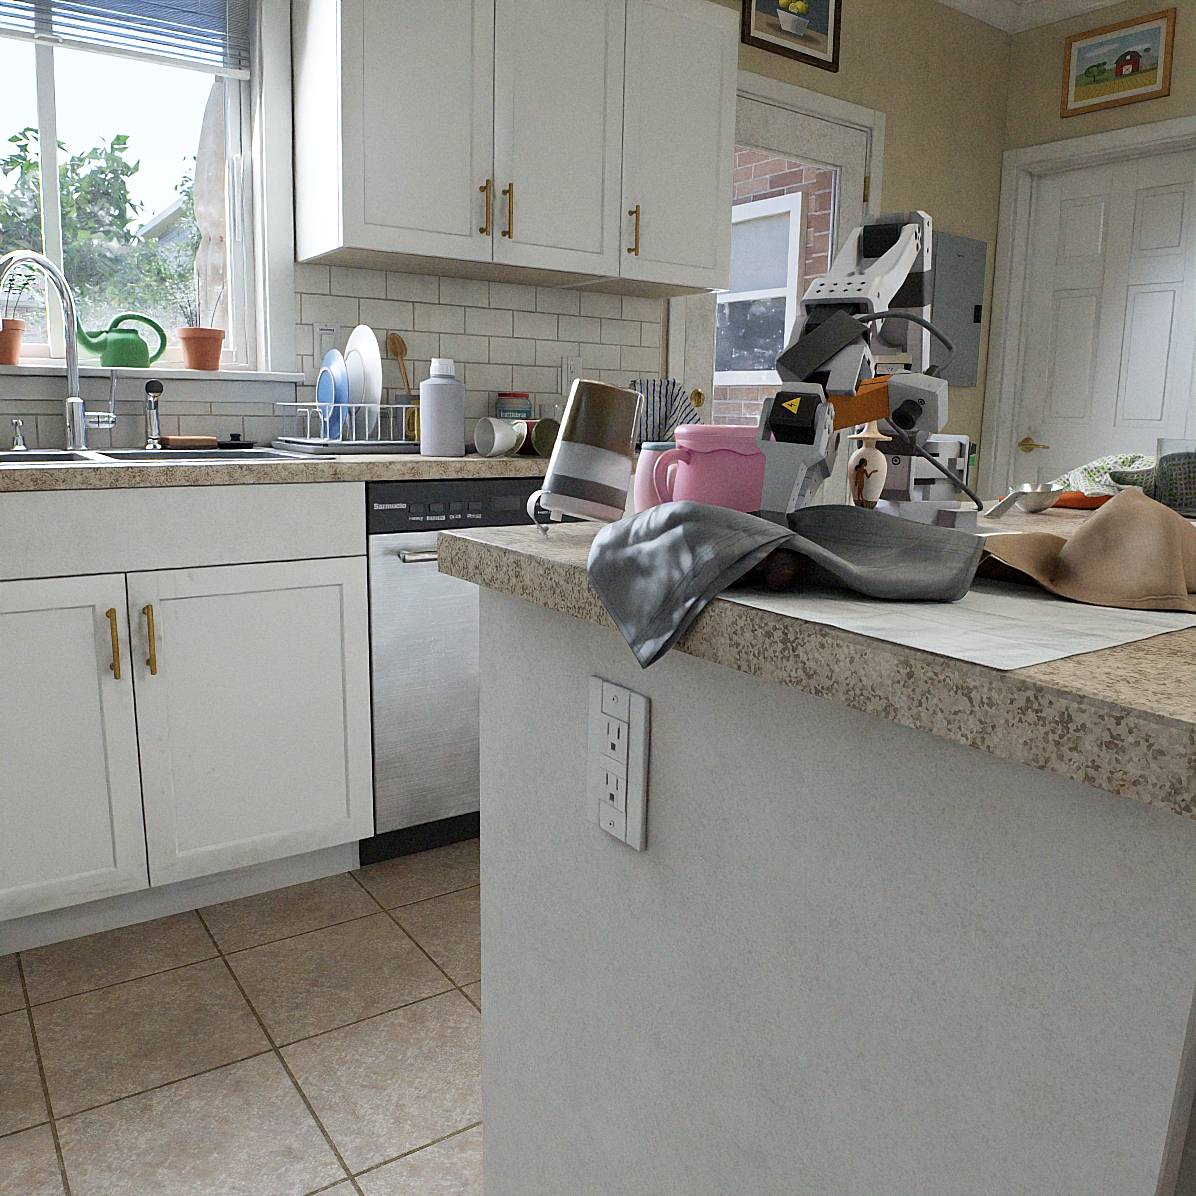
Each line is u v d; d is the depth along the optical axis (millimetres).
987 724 436
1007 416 4101
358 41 2089
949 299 3821
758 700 594
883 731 517
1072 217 3855
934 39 3593
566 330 2879
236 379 2342
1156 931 405
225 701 1871
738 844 621
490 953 927
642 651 617
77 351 2086
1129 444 3758
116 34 2112
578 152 2455
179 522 1761
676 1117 703
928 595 572
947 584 570
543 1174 882
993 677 432
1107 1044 427
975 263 3880
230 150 2279
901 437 803
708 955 656
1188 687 408
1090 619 540
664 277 2663
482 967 945
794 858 581
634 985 732
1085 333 3861
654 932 704
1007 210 3934
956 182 3793
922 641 479
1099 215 3765
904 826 511
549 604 733
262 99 2290
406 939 1905
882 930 529
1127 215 3673
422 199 2242
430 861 2240
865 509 622
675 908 681
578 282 2698
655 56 2538
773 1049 610
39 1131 1350
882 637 486
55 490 1636
